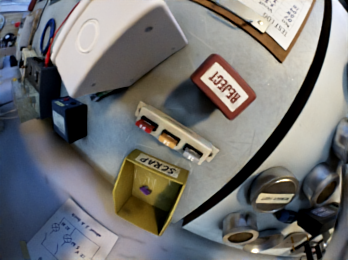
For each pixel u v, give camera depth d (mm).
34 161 187
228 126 139
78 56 60
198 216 211
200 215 208
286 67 92
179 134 140
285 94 103
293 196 110
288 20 63
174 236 230
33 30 185
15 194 105
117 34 51
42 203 141
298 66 84
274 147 130
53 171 207
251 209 168
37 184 159
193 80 77
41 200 143
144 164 165
